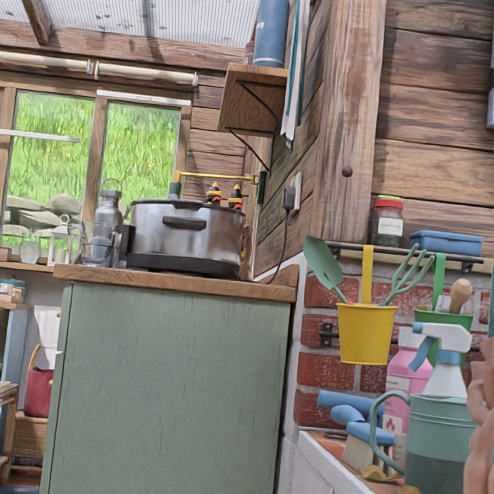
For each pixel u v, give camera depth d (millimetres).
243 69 2265
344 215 1734
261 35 2297
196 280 1885
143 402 1869
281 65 2298
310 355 1697
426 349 1263
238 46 4728
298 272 1905
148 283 1877
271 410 1888
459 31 1890
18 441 4000
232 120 2811
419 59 1878
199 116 4703
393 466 1120
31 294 4555
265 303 1907
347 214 1734
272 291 1895
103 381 1867
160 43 4689
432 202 1855
